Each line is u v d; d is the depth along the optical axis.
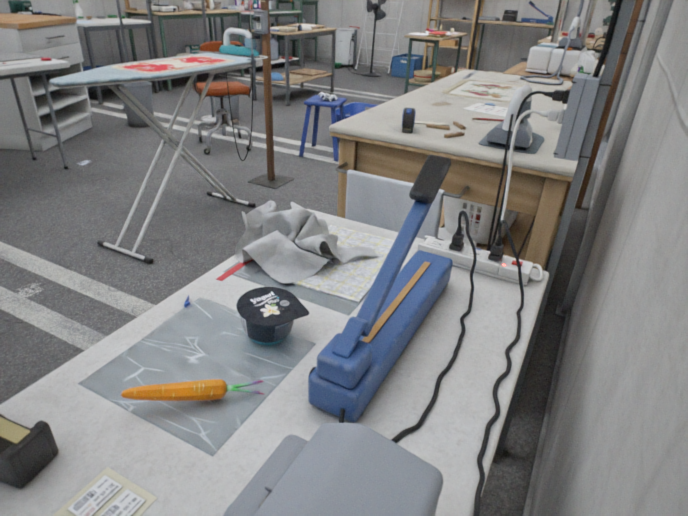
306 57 9.192
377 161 1.506
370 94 6.480
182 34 6.851
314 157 4.046
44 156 3.768
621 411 0.579
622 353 0.671
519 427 1.634
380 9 7.413
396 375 0.770
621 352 0.679
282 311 0.803
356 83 7.154
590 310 1.309
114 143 4.133
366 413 0.699
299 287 0.979
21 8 4.739
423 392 0.741
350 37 8.231
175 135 4.420
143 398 0.669
